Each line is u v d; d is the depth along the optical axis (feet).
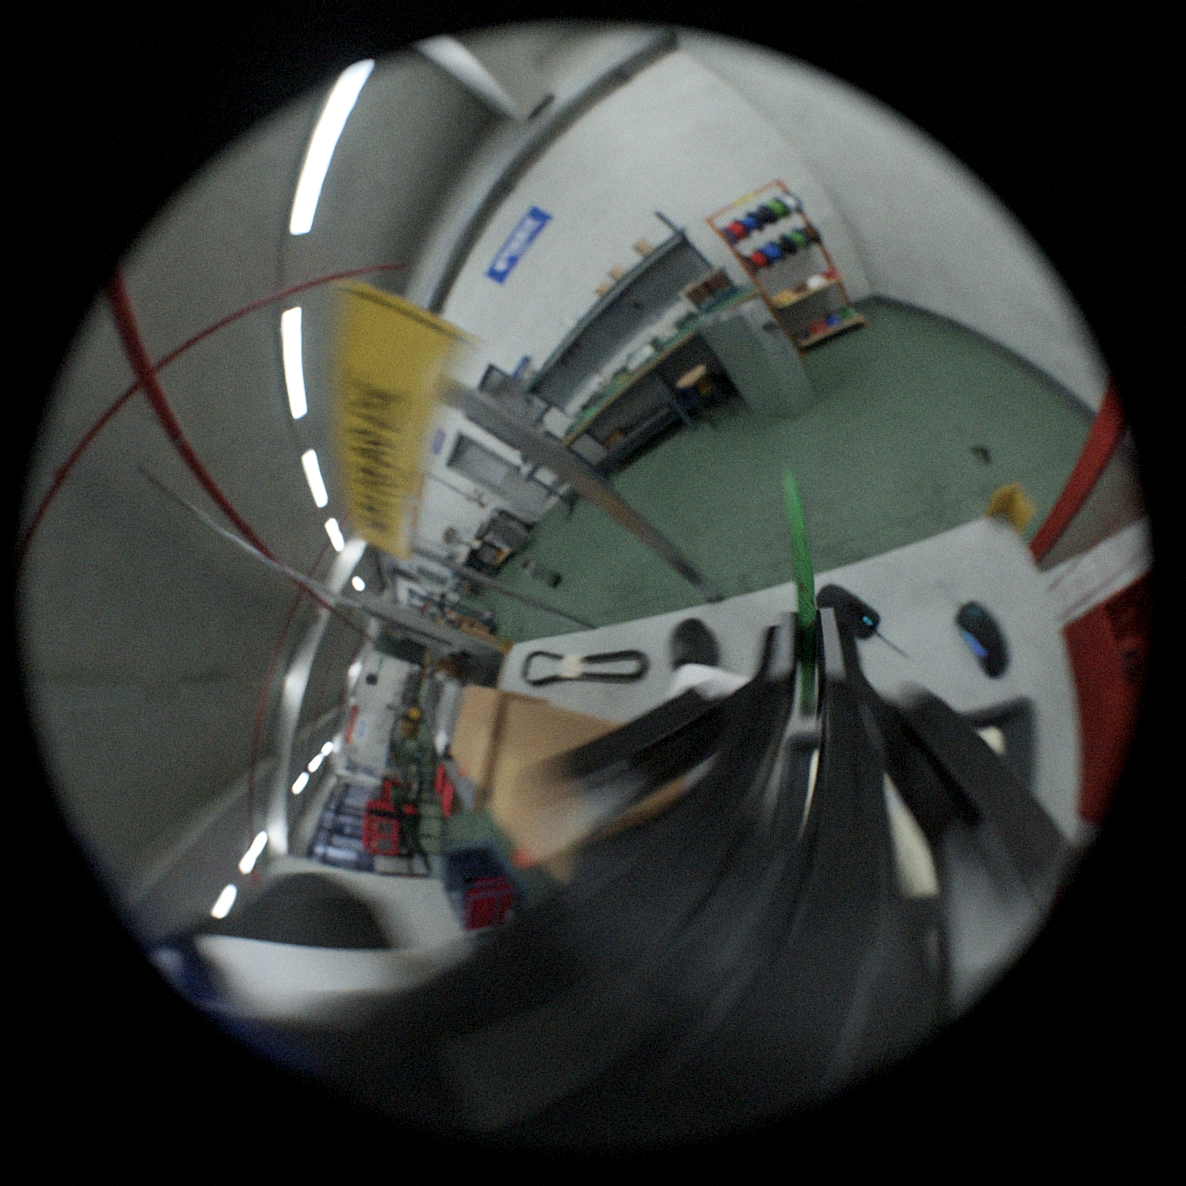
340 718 22.840
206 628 2.434
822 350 3.196
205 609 2.366
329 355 3.543
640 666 1.265
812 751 0.536
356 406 0.416
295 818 7.978
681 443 6.915
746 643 0.922
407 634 4.070
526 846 0.775
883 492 2.092
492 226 2.343
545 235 2.816
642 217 2.084
